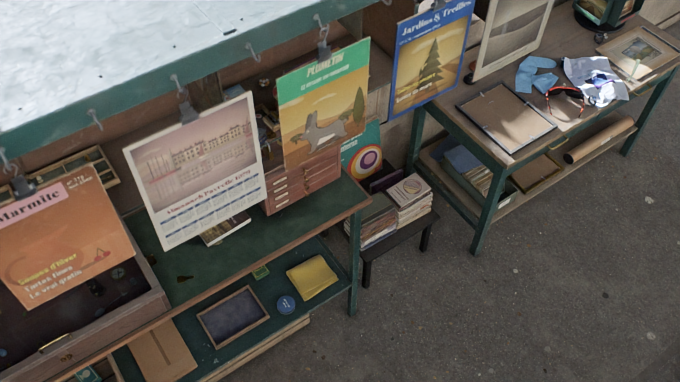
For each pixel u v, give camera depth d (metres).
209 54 1.029
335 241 3.109
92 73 0.980
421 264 3.033
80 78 0.973
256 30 1.055
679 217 3.219
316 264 2.641
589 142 3.148
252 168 1.254
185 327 2.487
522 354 2.757
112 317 1.758
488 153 2.524
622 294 2.944
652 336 2.815
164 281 1.957
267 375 2.688
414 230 2.797
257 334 2.472
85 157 2.209
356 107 1.327
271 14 1.073
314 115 1.259
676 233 3.158
